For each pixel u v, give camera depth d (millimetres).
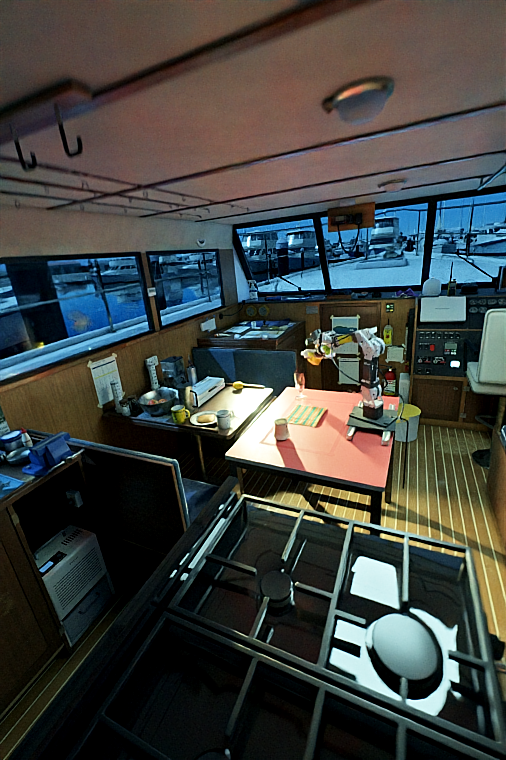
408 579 755
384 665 589
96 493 1628
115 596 1769
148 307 2592
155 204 1957
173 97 720
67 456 1354
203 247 3224
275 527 934
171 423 1971
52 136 861
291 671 572
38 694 1385
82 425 2126
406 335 3053
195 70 612
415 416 2801
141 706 581
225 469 2747
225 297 3663
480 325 2747
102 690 567
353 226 2906
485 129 1150
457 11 533
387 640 624
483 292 3012
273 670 584
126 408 2154
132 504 1530
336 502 2274
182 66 596
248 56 599
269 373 2856
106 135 888
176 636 685
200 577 808
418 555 810
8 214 1613
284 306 3692
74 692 529
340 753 505
